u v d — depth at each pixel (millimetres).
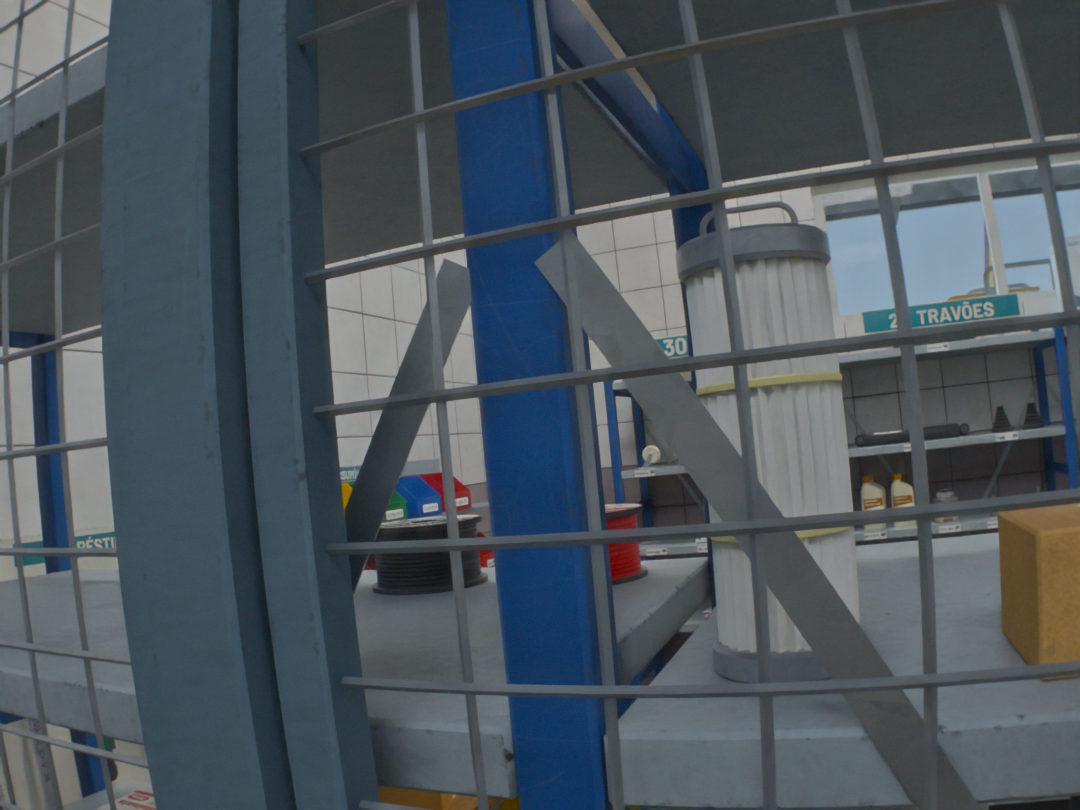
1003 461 3176
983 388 3222
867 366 3361
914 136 608
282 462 292
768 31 235
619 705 322
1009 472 3174
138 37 313
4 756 393
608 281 294
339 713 289
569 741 299
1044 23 407
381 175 623
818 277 341
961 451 3258
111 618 627
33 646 370
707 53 457
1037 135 207
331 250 825
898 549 621
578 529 301
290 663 291
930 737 218
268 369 295
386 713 343
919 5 216
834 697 298
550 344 304
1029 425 2825
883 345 224
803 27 231
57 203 368
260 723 290
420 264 3083
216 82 302
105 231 334
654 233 3796
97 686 408
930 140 618
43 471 1035
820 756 265
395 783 331
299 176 302
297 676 290
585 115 543
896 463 3369
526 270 307
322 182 621
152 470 302
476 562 707
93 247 695
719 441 279
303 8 310
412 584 676
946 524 2883
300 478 289
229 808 289
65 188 543
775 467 331
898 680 220
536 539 264
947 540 627
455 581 278
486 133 314
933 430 2967
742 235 330
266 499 295
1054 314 204
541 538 263
